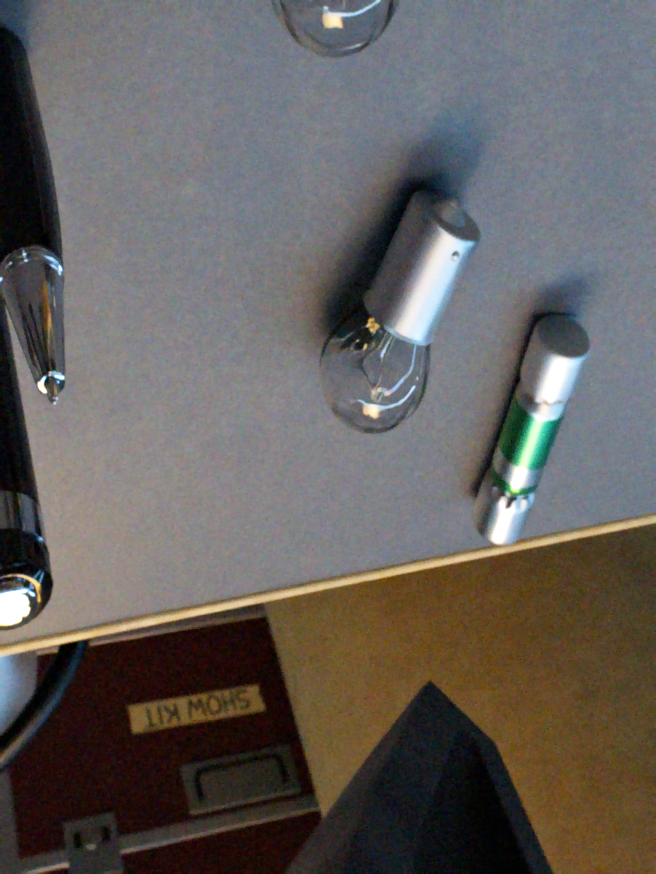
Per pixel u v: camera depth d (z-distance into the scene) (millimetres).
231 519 320
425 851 128
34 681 959
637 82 275
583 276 305
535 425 312
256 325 285
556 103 272
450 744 139
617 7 262
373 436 317
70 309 268
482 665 1086
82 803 1411
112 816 1404
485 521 333
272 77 249
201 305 277
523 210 287
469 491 340
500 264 295
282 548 332
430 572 1147
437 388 313
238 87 248
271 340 289
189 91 245
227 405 297
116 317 272
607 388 331
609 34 266
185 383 289
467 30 255
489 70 262
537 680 1064
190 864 1387
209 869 1387
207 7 236
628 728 1033
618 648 1077
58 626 325
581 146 281
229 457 307
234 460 308
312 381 300
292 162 262
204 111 249
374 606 1167
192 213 262
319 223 273
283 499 321
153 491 306
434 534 347
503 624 1098
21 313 191
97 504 304
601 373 327
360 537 338
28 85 222
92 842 1379
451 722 145
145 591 327
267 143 257
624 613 1100
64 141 244
